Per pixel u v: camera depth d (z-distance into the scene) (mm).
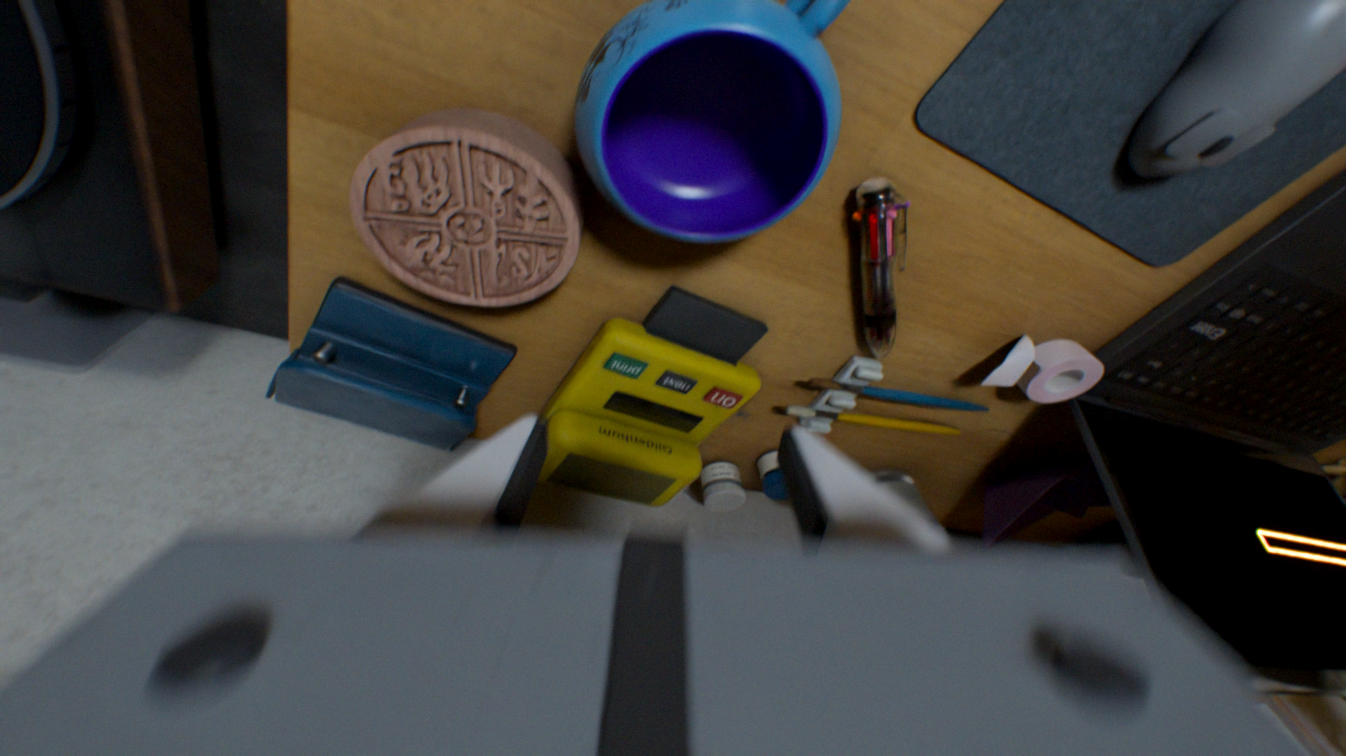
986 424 448
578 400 352
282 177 335
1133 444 390
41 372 352
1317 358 393
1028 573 52
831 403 389
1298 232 309
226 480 345
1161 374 395
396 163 227
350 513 361
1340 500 463
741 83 238
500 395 385
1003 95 251
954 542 609
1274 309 353
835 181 281
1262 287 338
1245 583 350
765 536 498
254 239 364
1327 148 281
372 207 241
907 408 425
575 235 253
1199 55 238
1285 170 289
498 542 51
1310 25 211
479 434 415
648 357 327
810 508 93
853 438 450
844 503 92
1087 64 244
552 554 50
